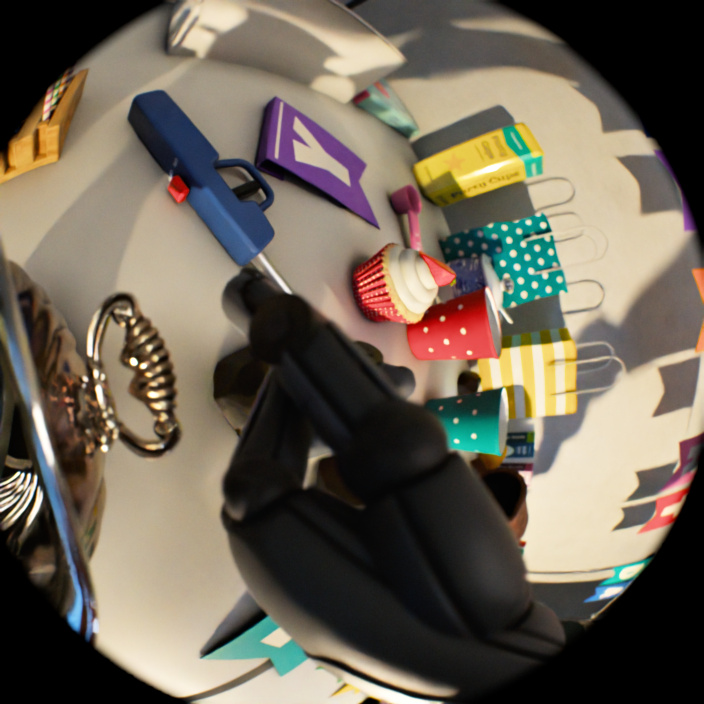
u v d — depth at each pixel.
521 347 0.342
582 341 0.357
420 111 0.408
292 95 0.196
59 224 0.064
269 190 0.147
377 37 0.136
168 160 0.099
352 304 0.209
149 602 0.062
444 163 0.342
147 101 0.073
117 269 0.091
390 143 0.356
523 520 0.256
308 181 0.177
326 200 0.206
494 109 0.299
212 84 0.125
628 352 0.273
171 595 0.073
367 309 0.210
